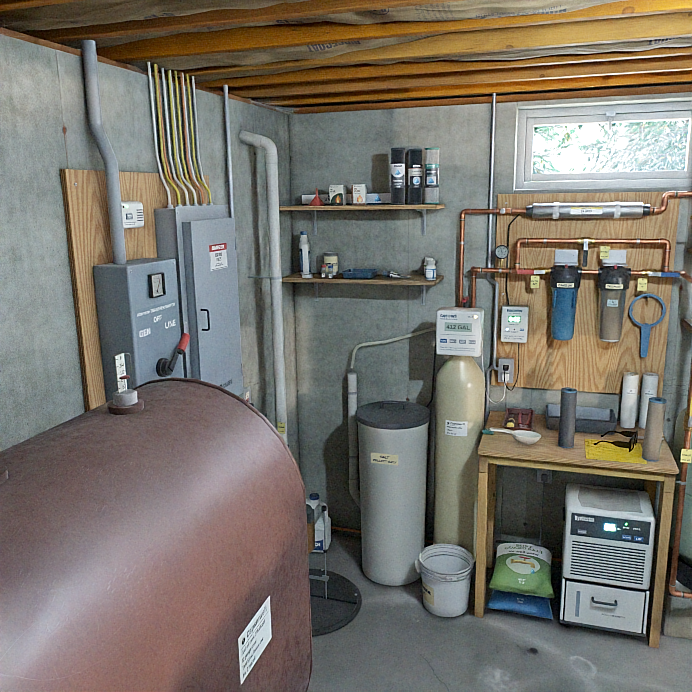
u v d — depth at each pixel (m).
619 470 2.637
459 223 3.150
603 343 3.047
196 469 1.405
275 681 1.588
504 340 3.127
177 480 1.344
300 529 1.699
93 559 1.081
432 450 3.434
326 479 3.660
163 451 1.392
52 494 1.150
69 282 1.872
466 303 3.131
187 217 2.250
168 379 1.781
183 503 1.312
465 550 3.083
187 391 1.686
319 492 3.691
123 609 1.071
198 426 1.535
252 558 1.438
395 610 3.023
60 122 1.807
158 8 1.566
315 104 3.410
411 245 3.242
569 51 2.134
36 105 1.721
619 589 2.752
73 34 1.808
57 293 1.829
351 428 3.461
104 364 1.990
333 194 3.092
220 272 2.413
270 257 2.882
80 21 1.634
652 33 1.919
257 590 1.459
